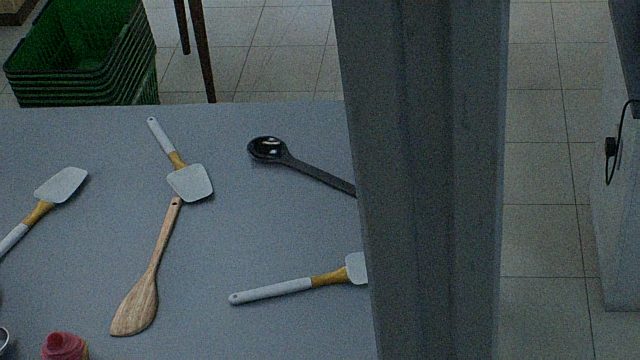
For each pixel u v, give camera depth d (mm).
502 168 167
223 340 1288
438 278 199
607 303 2297
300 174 1554
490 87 152
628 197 2021
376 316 199
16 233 1456
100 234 1465
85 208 1514
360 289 1349
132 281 1383
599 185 2423
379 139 161
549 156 2799
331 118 1670
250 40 3386
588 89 3052
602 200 2367
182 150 1619
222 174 1564
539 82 3096
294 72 3212
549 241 2522
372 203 173
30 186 1564
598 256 2441
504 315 2330
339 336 1283
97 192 1544
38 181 1573
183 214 1492
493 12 142
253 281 1371
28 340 1305
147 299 1334
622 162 2051
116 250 1435
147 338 1297
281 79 3183
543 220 2587
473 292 192
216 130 1659
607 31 3317
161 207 1507
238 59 3292
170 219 1468
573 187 2686
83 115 1714
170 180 1539
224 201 1511
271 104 1712
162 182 1556
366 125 159
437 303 206
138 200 1523
